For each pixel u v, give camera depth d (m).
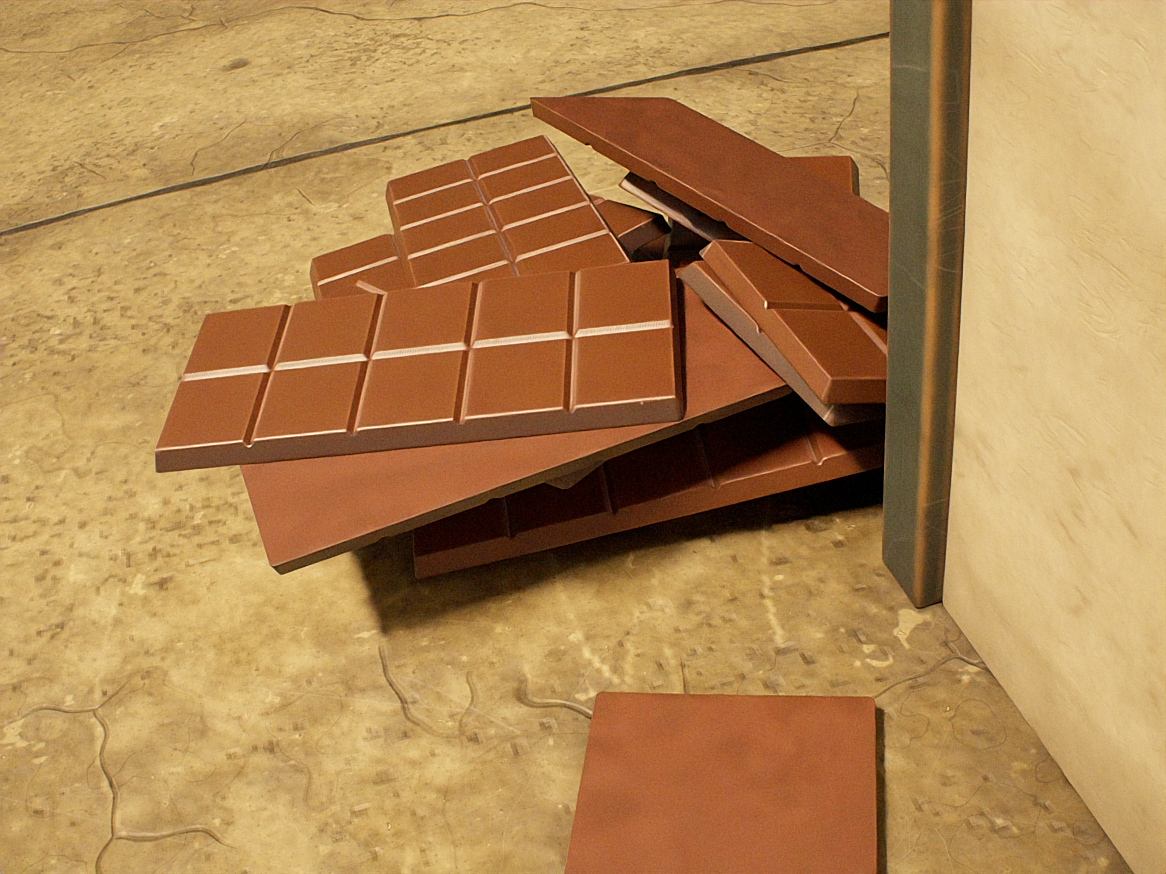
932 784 0.355
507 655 0.411
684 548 0.441
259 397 0.428
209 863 0.357
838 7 0.810
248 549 0.462
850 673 0.390
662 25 0.811
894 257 0.359
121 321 0.595
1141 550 0.289
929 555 0.395
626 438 0.397
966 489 0.370
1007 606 0.362
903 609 0.408
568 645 0.411
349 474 0.403
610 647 0.409
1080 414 0.301
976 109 0.311
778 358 0.406
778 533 0.442
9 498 0.499
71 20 0.962
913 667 0.389
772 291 0.417
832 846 0.335
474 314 0.446
